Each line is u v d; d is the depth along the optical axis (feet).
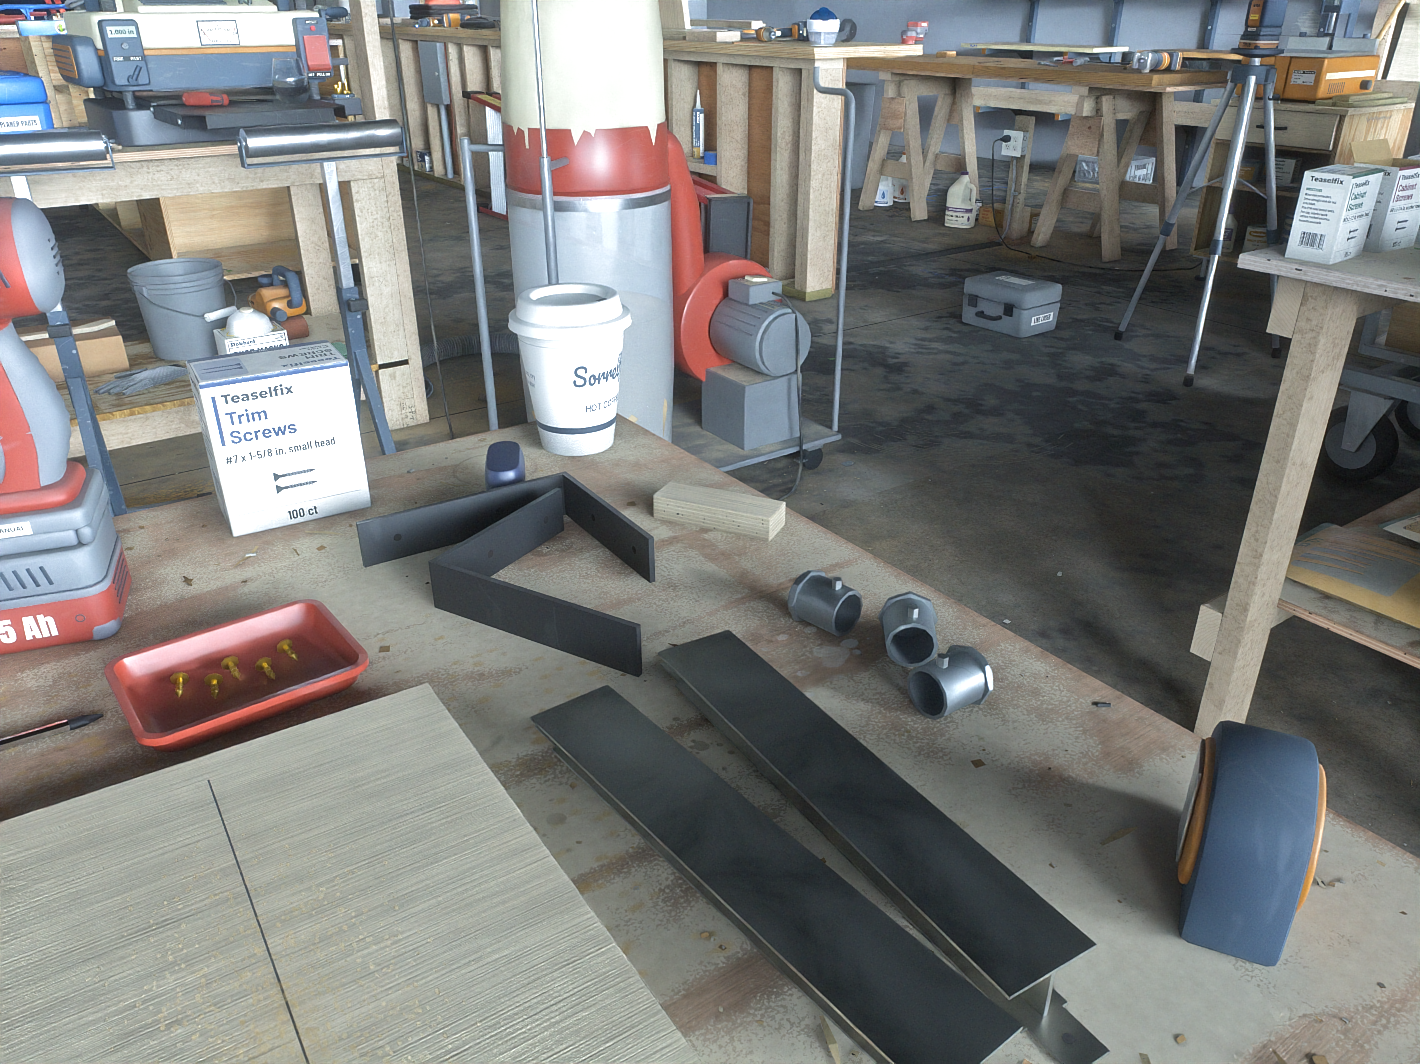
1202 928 1.343
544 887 1.385
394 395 9.955
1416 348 8.839
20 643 1.976
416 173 24.534
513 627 2.037
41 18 35.004
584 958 1.283
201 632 1.945
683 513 2.464
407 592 2.193
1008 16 25.580
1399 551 5.557
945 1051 1.142
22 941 1.306
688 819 1.465
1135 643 6.724
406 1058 1.162
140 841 1.461
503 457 2.541
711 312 8.699
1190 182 11.452
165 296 9.536
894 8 28.378
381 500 2.597
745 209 14.426
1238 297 14.496
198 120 8.404
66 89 18.198
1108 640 6.756
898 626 1.912
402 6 34.553
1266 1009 1.287
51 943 1.304
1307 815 1.278
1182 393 10.977
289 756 1.625
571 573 2.266
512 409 10.568
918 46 13.705
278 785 1.565
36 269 1.776
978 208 19.446
